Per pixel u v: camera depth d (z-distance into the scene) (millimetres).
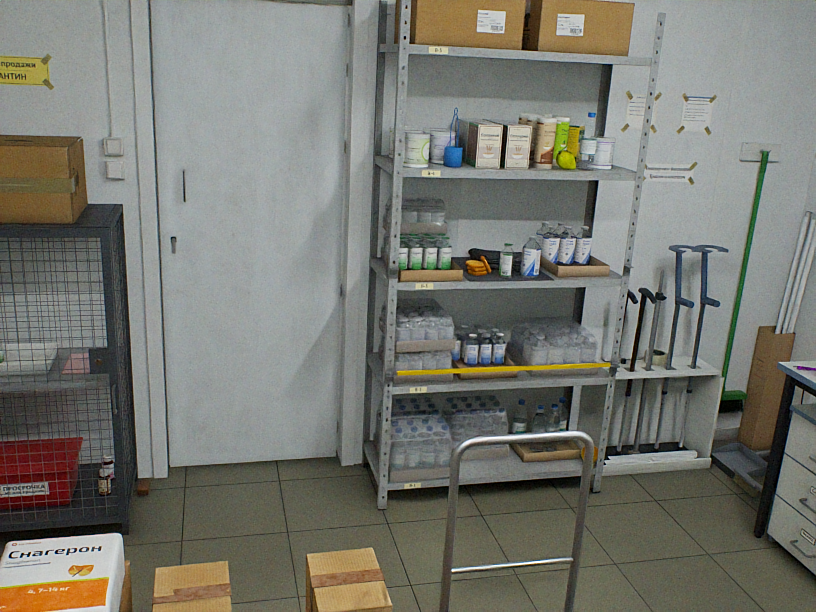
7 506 3029
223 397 3512
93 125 3003
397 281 3034
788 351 3890
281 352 3509
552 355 3357
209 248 3301
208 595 1932
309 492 3430
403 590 2831
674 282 3783
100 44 2926
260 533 3121
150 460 3459
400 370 3207
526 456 3522
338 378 3696
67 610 1635
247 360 3485
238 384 3509
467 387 3243
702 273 3621
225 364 3468
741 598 2884
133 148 3060
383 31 3130
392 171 2916
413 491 3481
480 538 3164
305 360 3546
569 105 3401
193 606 1893
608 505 3451
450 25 2827
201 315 3379
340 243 3421
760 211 3772
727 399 3979
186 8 3010
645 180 3585
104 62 2947
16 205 2663
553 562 2239
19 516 2991
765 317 3963
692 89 3507
